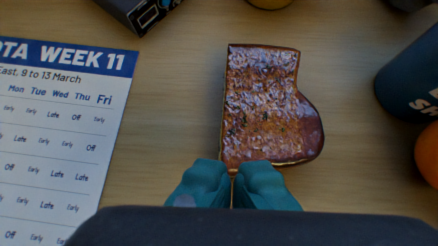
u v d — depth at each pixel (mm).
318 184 223
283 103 196
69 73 258
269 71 202
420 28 273
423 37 191
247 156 183
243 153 184
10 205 218
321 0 286
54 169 227
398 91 216
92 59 262
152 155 232
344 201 218
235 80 202
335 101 247
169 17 280
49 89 252
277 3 269
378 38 270
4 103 248
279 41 270
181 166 229
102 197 221
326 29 274
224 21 278
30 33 275
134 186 223
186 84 254
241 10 283
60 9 285
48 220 214
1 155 231
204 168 90
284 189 88
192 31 274
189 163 229
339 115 243
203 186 86
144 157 231
